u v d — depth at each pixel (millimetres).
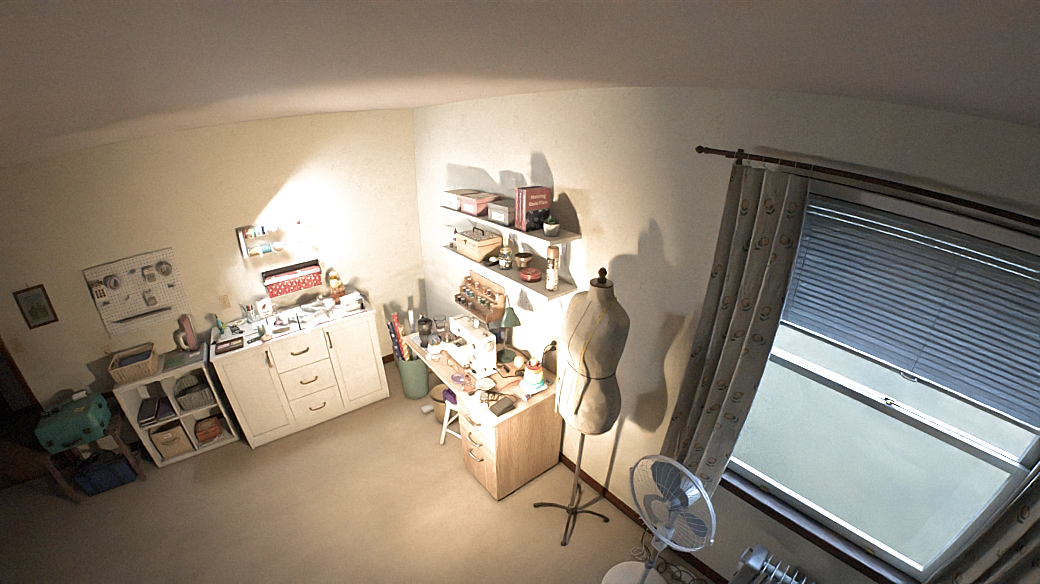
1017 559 579
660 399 1854
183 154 2119
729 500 1631
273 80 979
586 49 833
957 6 231
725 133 1257
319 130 2701
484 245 2459
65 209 1682
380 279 3516
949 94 536
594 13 547
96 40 334
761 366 1263
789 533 1386
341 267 3230
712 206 1389
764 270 1207
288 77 974
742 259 1262
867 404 1090
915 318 862
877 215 972
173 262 2288
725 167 1299
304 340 2663
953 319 769
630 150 1612
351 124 2844
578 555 2026
